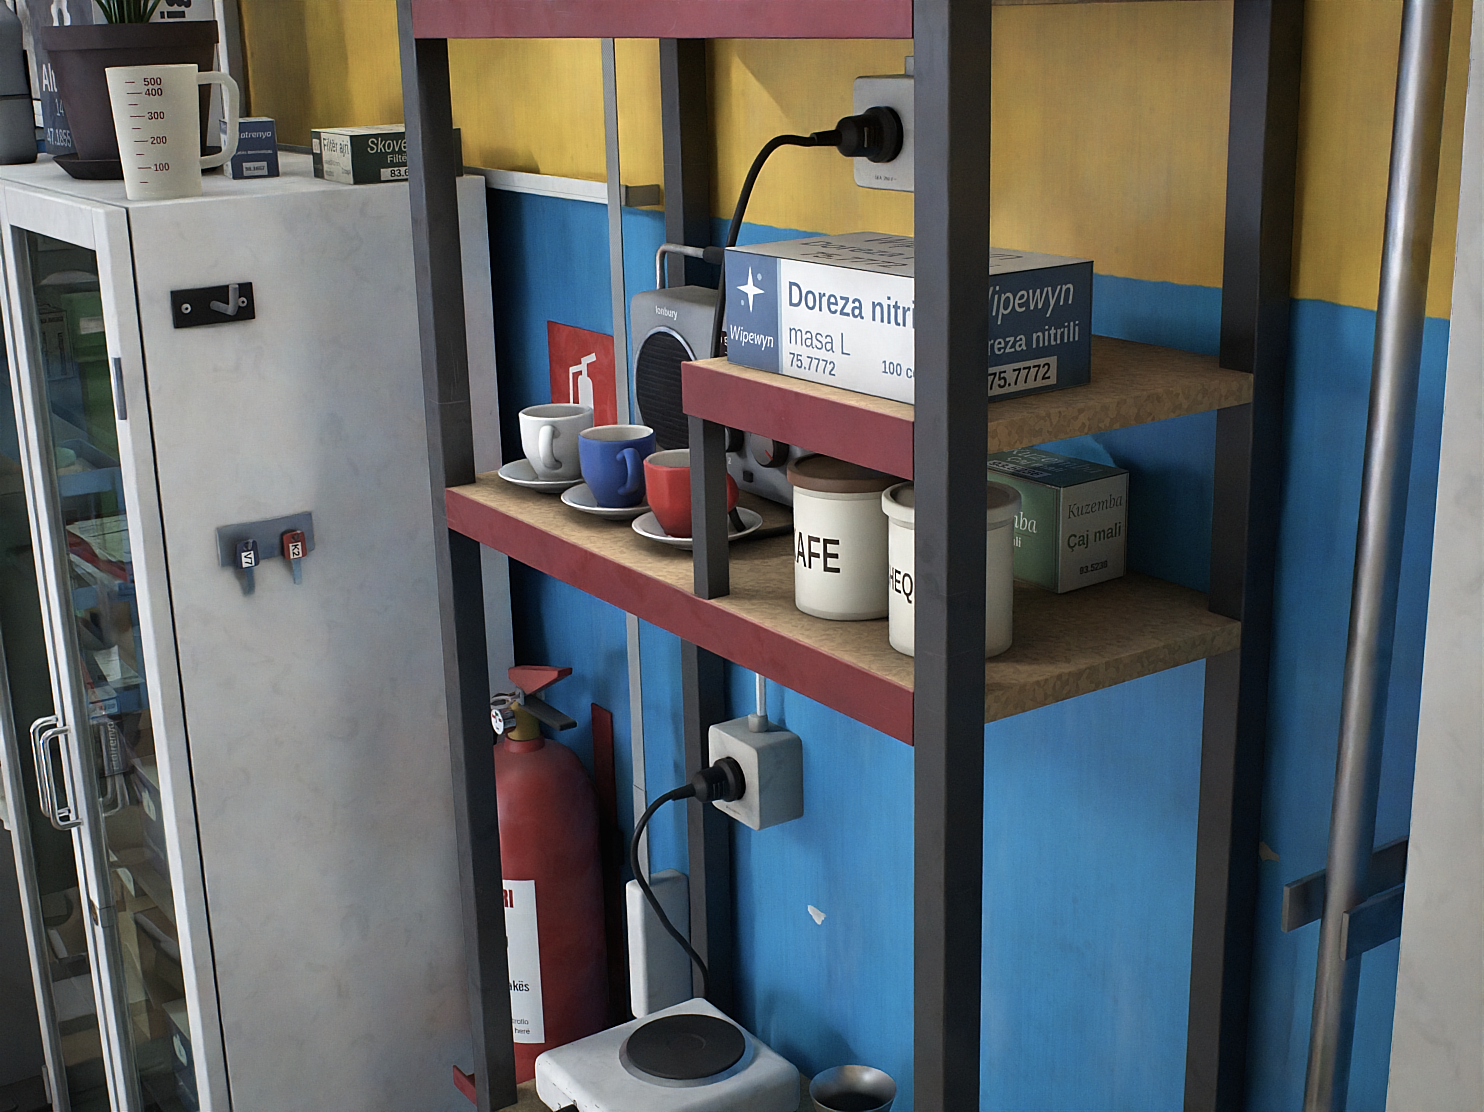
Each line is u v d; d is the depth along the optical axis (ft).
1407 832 3.854
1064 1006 4.871
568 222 6.298
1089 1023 4.800
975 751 3.594
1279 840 4.151
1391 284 3.313
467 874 5.586
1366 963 4.005
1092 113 4.230
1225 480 3.923
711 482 4.129
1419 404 3.647
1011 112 4.446
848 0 3.393
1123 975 4.660
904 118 4.518
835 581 4.004
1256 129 3.692
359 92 7.518
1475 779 2.854
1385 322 3.335
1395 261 3.299
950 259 3.297
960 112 3.238
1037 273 3.597
